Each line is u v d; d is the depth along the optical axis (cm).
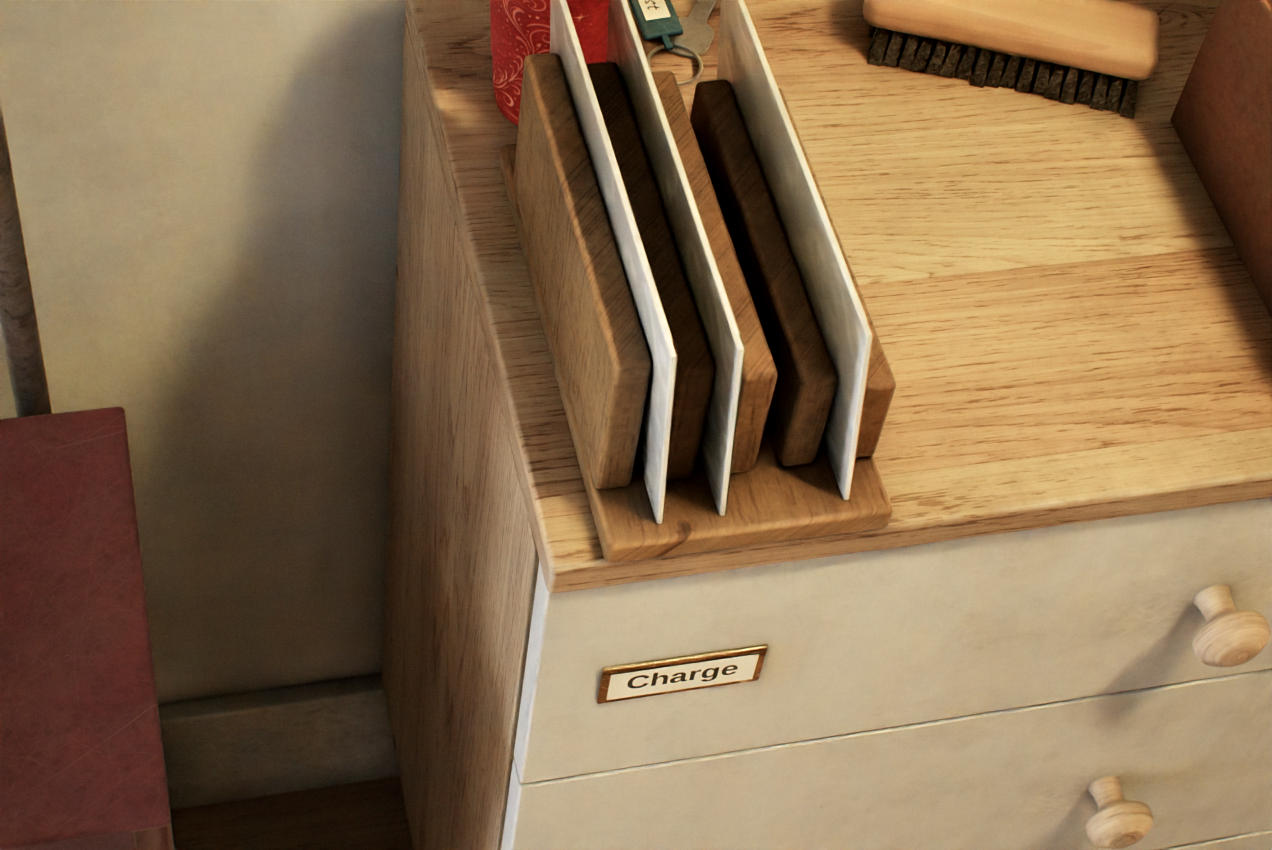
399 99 119.1
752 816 112.8
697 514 89.5
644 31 108.8
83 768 99.9
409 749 149.5
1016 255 102.9
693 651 97.8
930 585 98.1
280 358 134.1
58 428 111.7
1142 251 104.0
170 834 115.9
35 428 111.6
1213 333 101.2
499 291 97.8
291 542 149.8
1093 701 111.4
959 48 108.9
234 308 129.5
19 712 101.4
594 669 97.1
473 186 101.8
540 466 91.9
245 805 172.8
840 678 103.1
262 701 163.2
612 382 84.2
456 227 102.8
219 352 132.3
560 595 91.5
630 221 84.4
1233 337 101.1
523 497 93.3
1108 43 107.3
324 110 118.5
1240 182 103.7
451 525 116.1
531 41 99.2
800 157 87.7
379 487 147.1
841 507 90.6
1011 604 101.2
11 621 104.3
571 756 103.0
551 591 90.0
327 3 112.6
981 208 104.6
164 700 162.0
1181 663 110.3
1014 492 93.9
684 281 87.6
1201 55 106.2
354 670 164.9
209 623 155.3
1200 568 102.7
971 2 108.0
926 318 99.7
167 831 109.4
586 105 89.6
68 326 127.4
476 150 103.3
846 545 92.5
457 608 117.5
